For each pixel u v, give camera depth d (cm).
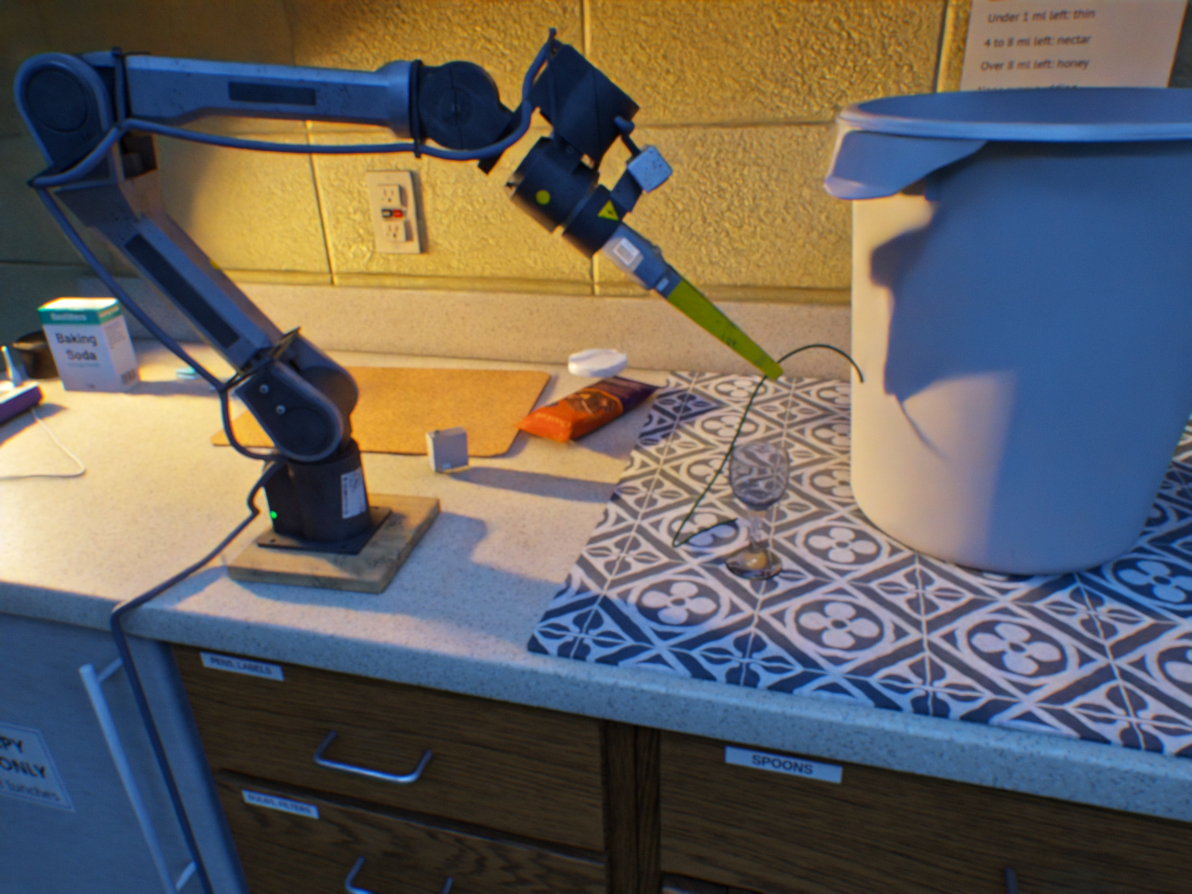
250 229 128.5
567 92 62.2
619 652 64.2
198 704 81.8
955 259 60.1
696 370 115.9
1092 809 58.4
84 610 75.9
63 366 118.5
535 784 73.3
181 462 98.1
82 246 62.8
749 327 111.2
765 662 62.5
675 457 92.7
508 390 112.5
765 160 103.8
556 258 116.8
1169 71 88.5
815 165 102.4
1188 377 61.7
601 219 65.5
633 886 78.7
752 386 110.1
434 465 91.2
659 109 104.6
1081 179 53.7
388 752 77.0
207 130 123.3
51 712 93.1
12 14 124.0
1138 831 58.2
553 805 73.8
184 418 109.8
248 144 61.0
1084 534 66.9
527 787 73.7
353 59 112.7
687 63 101.5
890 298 66.1
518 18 104.7
